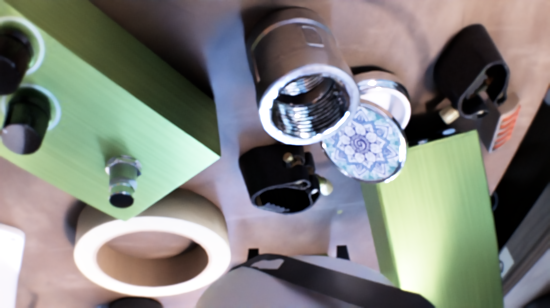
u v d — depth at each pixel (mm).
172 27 183
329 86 190
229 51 198
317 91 196
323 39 175
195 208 259
